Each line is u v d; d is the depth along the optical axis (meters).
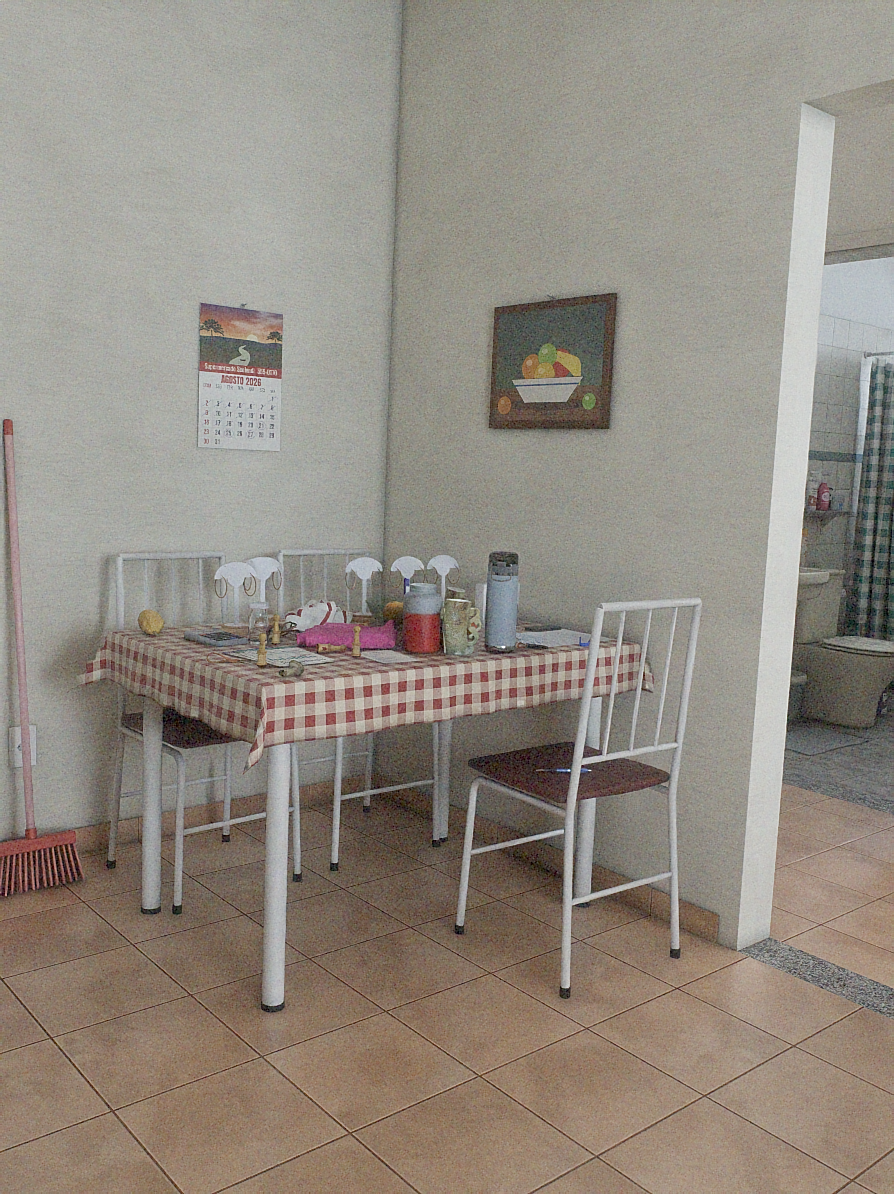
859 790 4.350
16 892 3.012
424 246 3.700
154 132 3.226
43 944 2.704
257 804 3.724
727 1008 2.528
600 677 2.902
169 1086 2.120
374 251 3.781
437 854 3.447
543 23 3.228
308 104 3.547
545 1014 2.464
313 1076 2.176
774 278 2.666
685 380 2.885
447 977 2.622
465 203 3.529
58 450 3.152
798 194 2.623
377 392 3.859
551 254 3.243
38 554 3.150
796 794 4.278
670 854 2.763
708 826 2.889
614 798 3.141
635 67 2.970
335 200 3.655
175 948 2.713
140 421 3.303
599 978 2.651
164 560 3.407
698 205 2.830
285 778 2.368
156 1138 1.957
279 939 2.408
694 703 2.907
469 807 2.826
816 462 5.729
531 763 2.798
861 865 3.514
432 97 3.634
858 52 2.475
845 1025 2.473
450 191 3.584
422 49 3.664
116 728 3.368
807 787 4.372
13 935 2.746
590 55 3.092
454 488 3.632
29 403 3.084
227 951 2.709
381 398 3.873
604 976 2.662
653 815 3.032
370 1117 2.048
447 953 2.751
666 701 2.980
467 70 3.495
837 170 4.133
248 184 3.442
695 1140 2.020
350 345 3.762
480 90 3.452
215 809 3.620
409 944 2.793
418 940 2.818
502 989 2.573
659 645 2.991
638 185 2.979
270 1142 1.960
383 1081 2.169
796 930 2.984
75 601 3.237
